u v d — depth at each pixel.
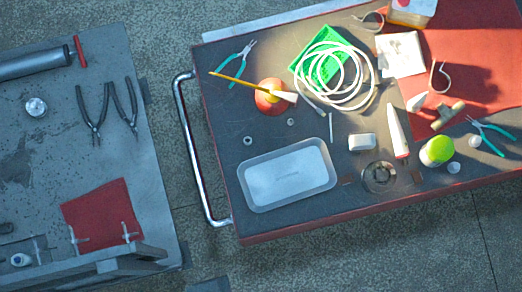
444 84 3.743
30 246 3.491
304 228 4.122
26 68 3.773
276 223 3.712
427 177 3.722
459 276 4.667
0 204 3.791
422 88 3.742
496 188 4.693
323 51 3.728
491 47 3.751
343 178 3.709
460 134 3.732
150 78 4.728
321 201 3.717
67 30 4.743
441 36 3.754
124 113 3.800
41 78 3.821
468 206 4.688
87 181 3.796
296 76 3.717
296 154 3.715
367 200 3.717
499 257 4.673
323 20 3.759
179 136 4.710
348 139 3.731
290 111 3.738
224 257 4.674
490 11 3.760
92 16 4.747
